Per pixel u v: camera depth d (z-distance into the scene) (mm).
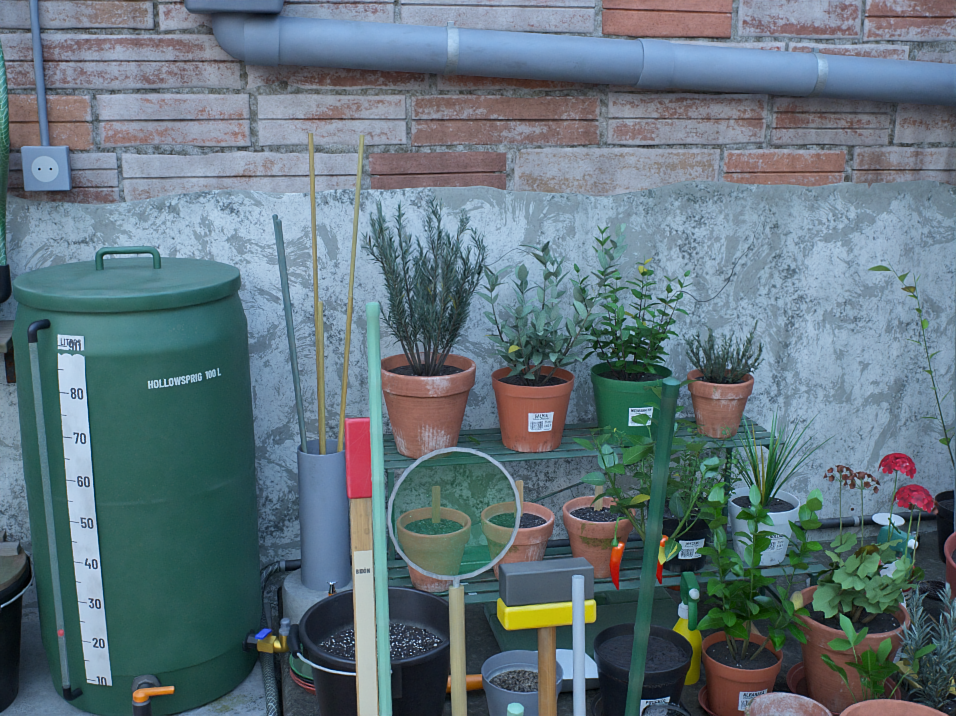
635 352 2244
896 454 1901
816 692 1953
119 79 2112
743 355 2285
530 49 2150
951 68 2351
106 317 1797
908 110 2455
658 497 862
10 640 1981
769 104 2386
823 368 2564
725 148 2393
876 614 1927
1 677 1977
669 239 2412
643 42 2207
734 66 2239
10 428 2230
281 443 2352
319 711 1785
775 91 2293
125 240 2183
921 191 2502
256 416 2326
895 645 1872
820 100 2405
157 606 1919
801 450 2606
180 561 1919
